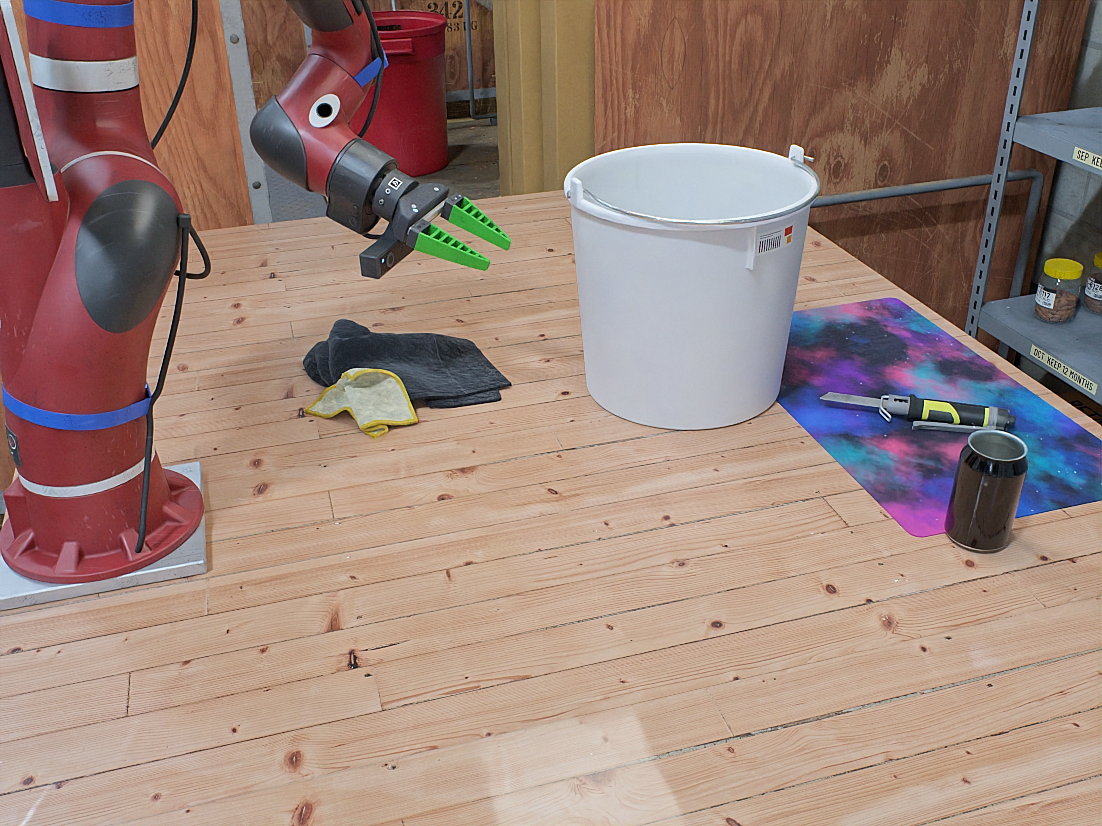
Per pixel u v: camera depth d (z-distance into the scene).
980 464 1.116
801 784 0.902
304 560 1.177
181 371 1.567
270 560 1.178
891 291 1.762
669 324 1.315
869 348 1.584
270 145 1.328
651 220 1.242
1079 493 1.256
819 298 1.744
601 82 2.303
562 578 1.142
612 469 1.322
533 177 2.806
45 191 0.921
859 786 0.899
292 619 1.094
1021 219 2.809
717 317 1.307
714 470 1.315
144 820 0.884
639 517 1.234
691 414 1.381
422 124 5.203
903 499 1.252
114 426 1.099
